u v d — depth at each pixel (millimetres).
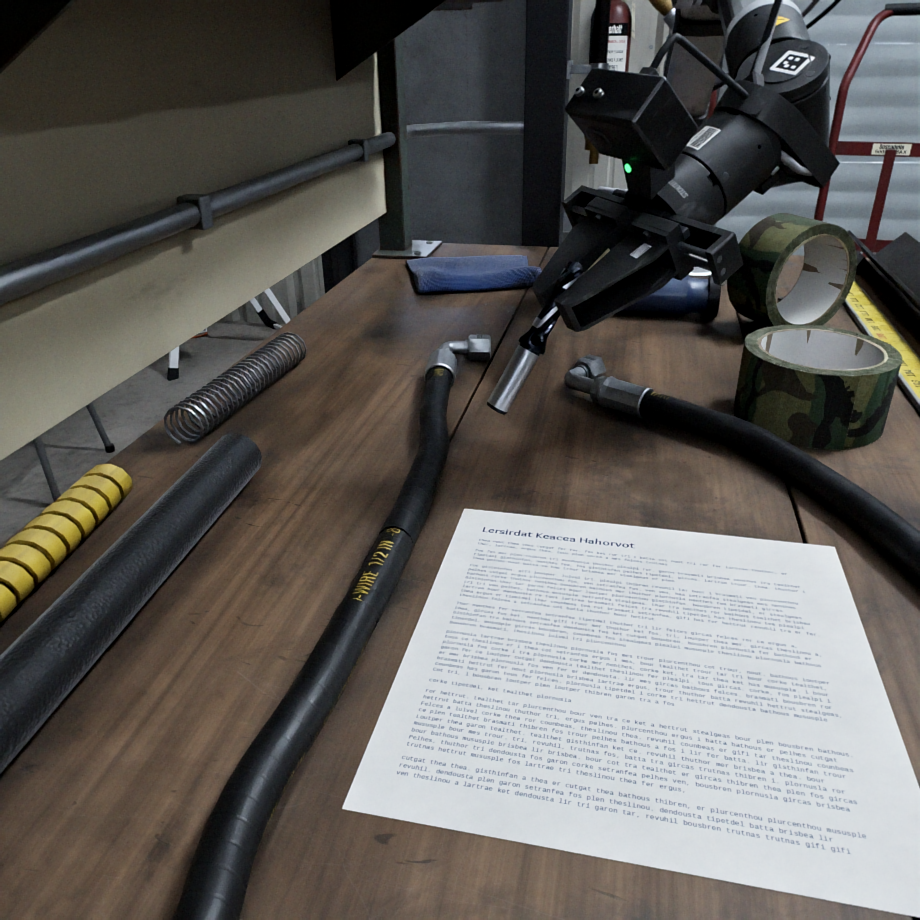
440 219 3517
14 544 442
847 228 2923
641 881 290
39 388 492
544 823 312
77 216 512
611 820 312
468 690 376
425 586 449
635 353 776
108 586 400
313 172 824
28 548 442
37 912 283
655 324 854
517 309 922
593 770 334
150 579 424
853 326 838
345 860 299
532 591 443
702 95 861
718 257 470
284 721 332
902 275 965
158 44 579
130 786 331
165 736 354
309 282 3582
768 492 536
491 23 3109
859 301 895
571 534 493
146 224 556
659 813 315
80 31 500
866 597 434
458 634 412
